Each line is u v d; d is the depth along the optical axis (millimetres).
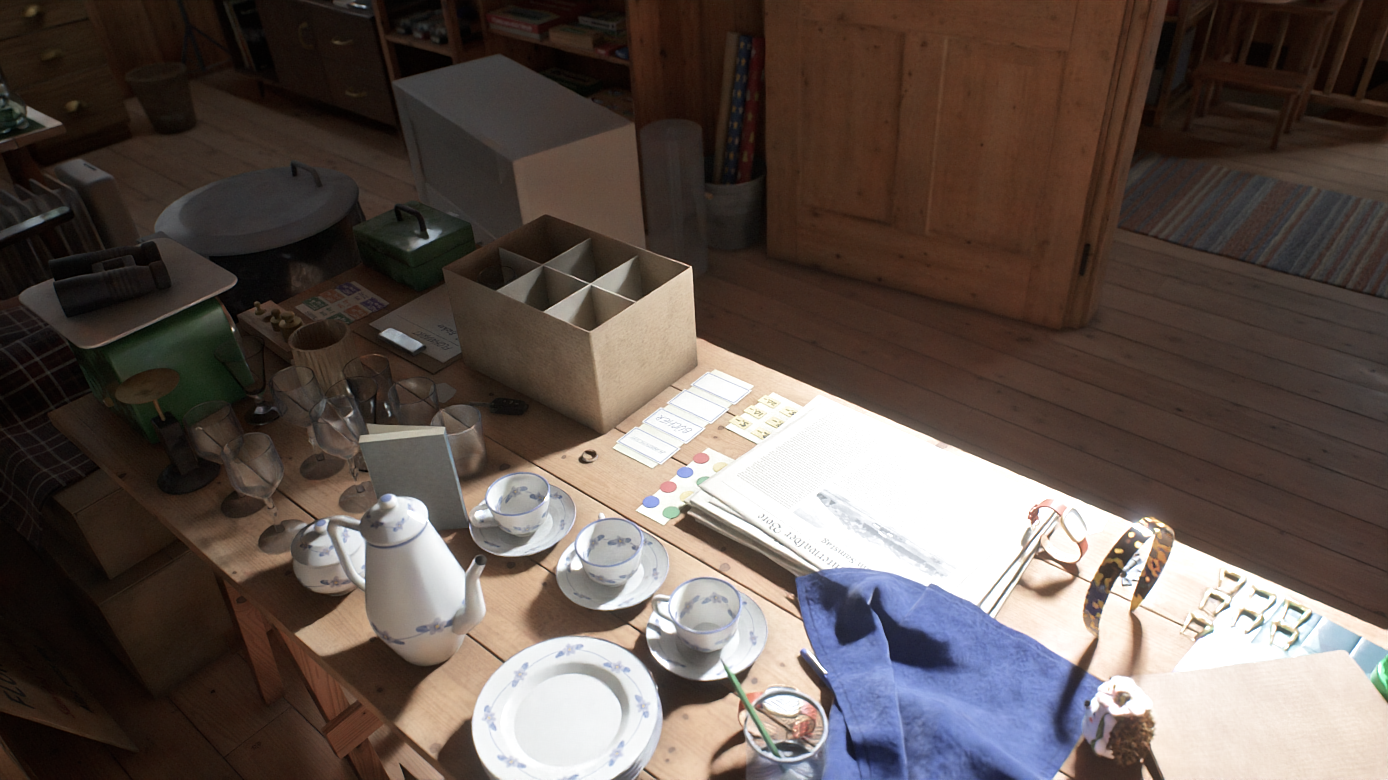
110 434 1564
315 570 1213
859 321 3113
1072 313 3002
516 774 1004
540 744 1044
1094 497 2426
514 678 1100
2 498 1971
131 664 2033
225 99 5077
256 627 1851
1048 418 2680
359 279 1929
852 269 3297
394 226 1918
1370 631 1143
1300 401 2688
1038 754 1035
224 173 4306
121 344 1449
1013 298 3032
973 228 2982
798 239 3350
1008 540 1247
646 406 1555
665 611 1197
